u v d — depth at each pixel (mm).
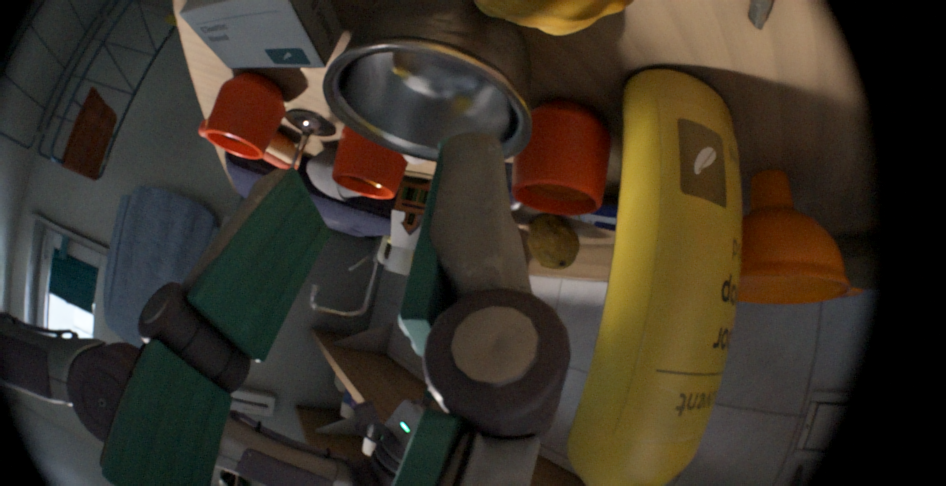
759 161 145
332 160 335
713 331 93
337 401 1127
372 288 977
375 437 701
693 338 94
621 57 131
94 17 791
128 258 1004
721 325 95
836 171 92
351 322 1179
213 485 1134
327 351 852
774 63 76
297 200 80
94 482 560
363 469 312
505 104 163
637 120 128
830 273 73
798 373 162
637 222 119
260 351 62
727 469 192
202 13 116
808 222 98
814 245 88
